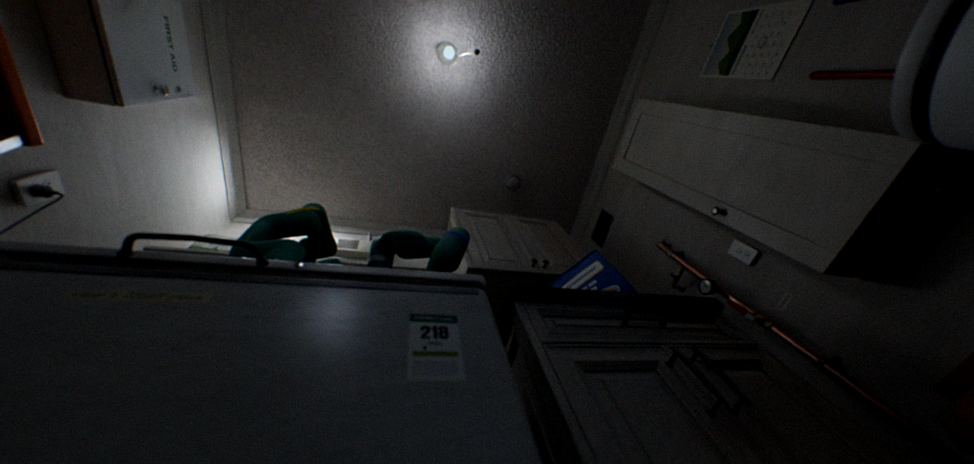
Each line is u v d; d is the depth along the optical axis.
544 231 2.035
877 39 1.063
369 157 2.072
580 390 0.646
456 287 0.706
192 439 0.346
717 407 0.657
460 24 1.851
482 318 0.633
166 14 1.137
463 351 0.545
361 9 1.723
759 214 1.203
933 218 0.919
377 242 1.060
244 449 0.349
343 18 1.724
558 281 1.351
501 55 1.970
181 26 1.215
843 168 0.986
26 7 0.844
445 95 2.004
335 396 0.424
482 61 1.962
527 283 1.549
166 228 1.438
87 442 0.324
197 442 0.345
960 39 0.403
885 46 1.043
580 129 2.295
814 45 1.228
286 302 0.553
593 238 2.458
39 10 0.871
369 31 1.774
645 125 1.816
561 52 2.036
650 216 1.944
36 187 0.878
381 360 0.491
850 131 0.972
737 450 0.602
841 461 0.634
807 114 1.230
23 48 0.846
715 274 1.521
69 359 0.390
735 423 0.657
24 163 0.873
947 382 0.838
